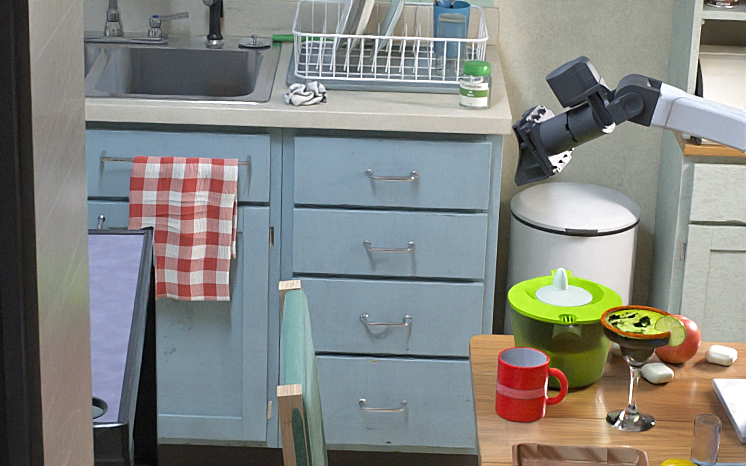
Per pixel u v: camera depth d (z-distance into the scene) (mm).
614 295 3021
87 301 812
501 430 2847
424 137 3921
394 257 3996
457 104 3942
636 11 4409
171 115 3870
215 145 3913
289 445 2581
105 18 4413
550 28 4427
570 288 3061
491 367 3066
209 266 3952
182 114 3868
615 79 4469
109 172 3937
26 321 693
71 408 777
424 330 4055
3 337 681
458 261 3997
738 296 4297
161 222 3914
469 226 3969
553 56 4451
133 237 2726
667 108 2766
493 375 3037
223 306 4051
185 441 4181
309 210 3961
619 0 4400
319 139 3905
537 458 2737
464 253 3991
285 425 2569
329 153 3916
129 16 4410
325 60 4233
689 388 3012
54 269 724
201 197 3891
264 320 4052
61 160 731
